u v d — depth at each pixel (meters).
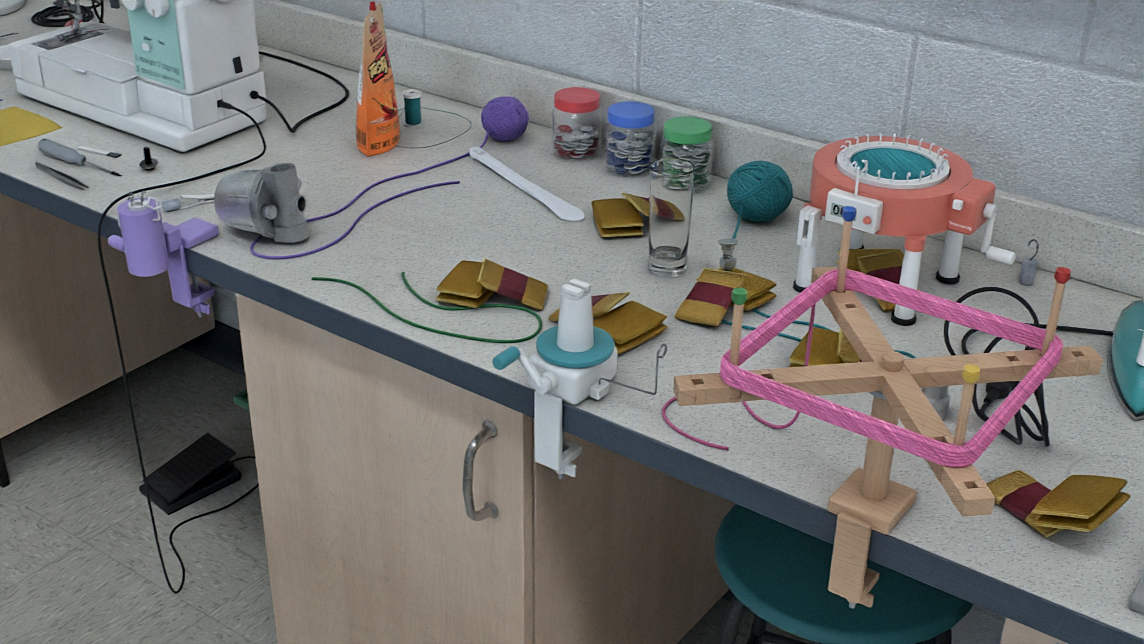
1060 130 1.648
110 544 2.379
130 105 1.994
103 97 2.009
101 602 2.252
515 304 1.599
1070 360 1.218
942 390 1.390
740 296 1.139
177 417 2.716
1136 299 1.629
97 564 2.334
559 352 1.417
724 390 1.175
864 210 1.509
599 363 1.409
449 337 1.532
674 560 1.945
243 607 2.247
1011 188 1.713
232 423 2.701
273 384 1.757
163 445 2.634
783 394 1.141
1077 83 1.614
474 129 2.055
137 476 2.548
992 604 1.204
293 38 2.315
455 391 1.553
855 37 1.756
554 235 1.754
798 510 1.292
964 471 1.073
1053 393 1.450
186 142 1.948
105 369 2.619
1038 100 1.649
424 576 1.728
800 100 1.838
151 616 2.225
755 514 1.725
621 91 1.973
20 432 2.665
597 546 1.738
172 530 2.408
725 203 1.844
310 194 1.851
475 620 1.701
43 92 2.095
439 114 2.105
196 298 1.749
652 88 1.972
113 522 2.431
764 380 1.153
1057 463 1.341
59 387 2.544
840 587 1.287
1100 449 1.363
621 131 1.986
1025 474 1.309
